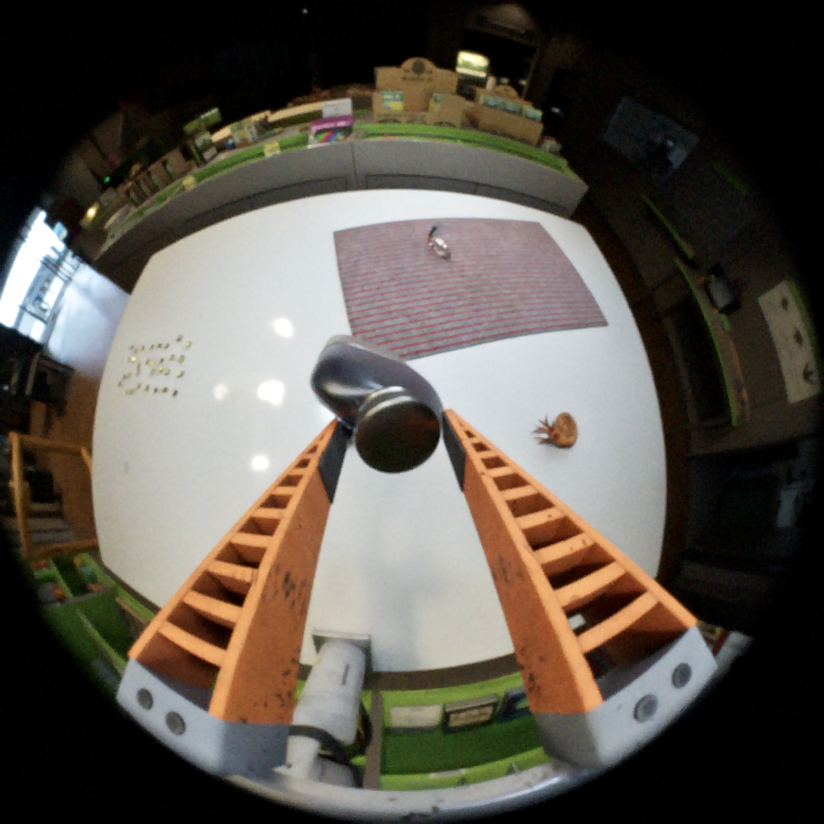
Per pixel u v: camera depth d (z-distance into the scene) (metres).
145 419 0.374
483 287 0.472
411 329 0.438
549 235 0.549
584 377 0.438
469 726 0.338
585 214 1.830
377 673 0.578
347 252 0.484
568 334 0.462
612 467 0.393
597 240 1.685
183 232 0.588
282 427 0.391
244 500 0.355
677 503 1.051
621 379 0.444
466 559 0.349
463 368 0.428
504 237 0.524
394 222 0.517
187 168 0.444
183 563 0.304
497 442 0.399
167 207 0.426
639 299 1.273
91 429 0.984
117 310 1.306
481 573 0.342
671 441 1.180
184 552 0.312
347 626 0.307
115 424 0.361
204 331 0.432
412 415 0.077
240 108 1.417
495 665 0.561
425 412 0.079
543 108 1.633
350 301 0.449
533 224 0.557
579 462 0.394
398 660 0.289
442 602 0.327
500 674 0.498
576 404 0.422
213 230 0.531
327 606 0.317
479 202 0.572
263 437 0.385
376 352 0.149
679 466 1.130
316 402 0.404
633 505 0.371
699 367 1.023
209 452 0.371
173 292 0.464
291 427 0.391
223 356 0.418
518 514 0.053
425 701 0.434
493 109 0.377
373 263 0.476
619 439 0.408
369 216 0.528
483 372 0.428
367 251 0.486
